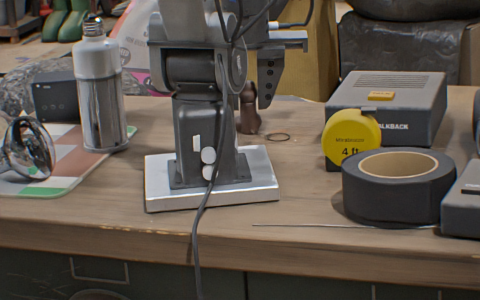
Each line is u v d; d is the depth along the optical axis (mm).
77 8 5902
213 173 1170
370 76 1443
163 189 1210
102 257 1239
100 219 1190
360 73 1462
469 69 2944
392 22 3051
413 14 2984
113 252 1183
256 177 1225
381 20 3077
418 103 1318
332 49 3494
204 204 1158
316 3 3179
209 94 1197
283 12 3170
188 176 1204
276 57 1369
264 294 1182
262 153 1299
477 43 2949
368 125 1248
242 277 1185
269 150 1364
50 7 6564
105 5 6275
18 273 1290
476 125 1274
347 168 1145
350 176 1118
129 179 1302
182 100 1209
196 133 1190
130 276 1235
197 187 1208
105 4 6272
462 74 2964
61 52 5639
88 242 1190
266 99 1400
